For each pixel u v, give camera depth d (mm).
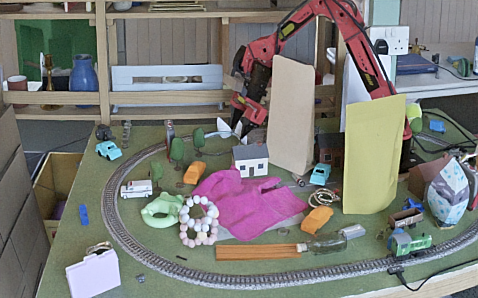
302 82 1227
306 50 4224
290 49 4200
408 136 1217
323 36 1983
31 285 1246
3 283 1058
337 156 1255
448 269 823
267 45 1357
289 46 4195
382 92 1230
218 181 1134
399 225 950
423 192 1074
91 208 1033
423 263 854
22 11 1570
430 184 1075
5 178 1280
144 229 973
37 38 3383
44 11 1580
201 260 884
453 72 1987
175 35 4017
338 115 1751
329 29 4148
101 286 766
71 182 2271
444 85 1843
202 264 872
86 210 993
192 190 1141
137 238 940
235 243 942
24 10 1588
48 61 1630
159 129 1479
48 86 1646
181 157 1222
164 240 941
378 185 1036
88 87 1645
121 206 1053
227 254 899
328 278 829
